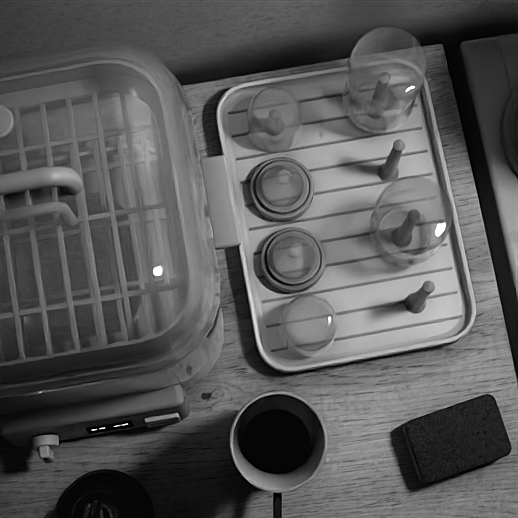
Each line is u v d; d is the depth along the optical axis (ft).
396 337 3.487
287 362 3.469
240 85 3.592
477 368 3.502
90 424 3.282
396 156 3.360
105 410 3.244
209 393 3.487
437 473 3.343
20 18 3.065
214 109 3.659
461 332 3.446
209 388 3.490
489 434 3.365
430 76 3.682
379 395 3.486
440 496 3.427
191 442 3.458
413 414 3.475
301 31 3.530
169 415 3.322
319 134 3.610
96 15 3.143
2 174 2.398
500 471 3.441
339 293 3.513
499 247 3.672
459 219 3.591
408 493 3.429
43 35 3.205
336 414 3.475
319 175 3.584
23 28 3.132
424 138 3.608
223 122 3.611
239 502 3.423
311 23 3.480
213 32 3.415
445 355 3.509
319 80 3.638
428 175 3.582
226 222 2.857
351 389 3.489
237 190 3.572
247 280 3.474
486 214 3.772
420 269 3.527
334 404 3.481
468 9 3.579
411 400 3.483
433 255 3.536
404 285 3.518
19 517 3.412
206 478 3.437
